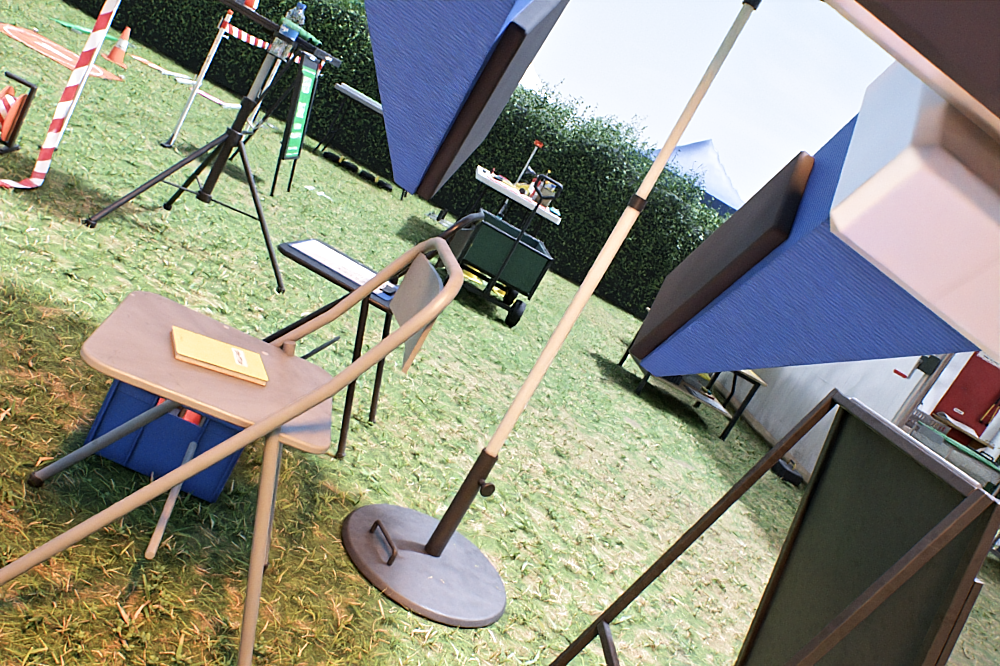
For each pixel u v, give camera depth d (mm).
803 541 1611
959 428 8001
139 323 1304
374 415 2651
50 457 1623
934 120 68
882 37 68
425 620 1813
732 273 88
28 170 3199
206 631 1407
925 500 1285
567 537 2670
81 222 2977
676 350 98
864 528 1424
